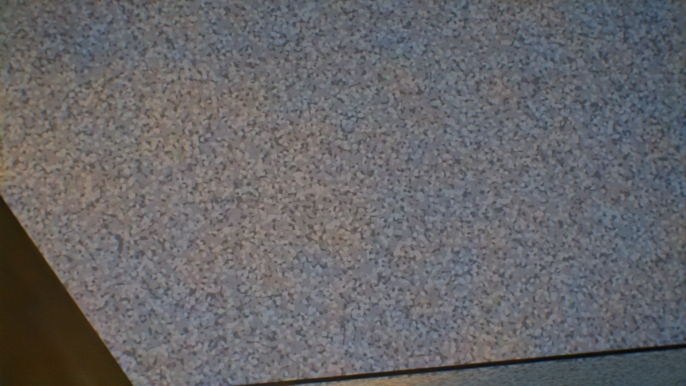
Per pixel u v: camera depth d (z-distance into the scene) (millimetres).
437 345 434
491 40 463
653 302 448
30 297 112
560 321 442
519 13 467
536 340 439
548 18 468
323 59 454
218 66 448
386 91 454
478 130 455
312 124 447
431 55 459
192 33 450
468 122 455
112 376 111
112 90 441
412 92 455
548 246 448
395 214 443
